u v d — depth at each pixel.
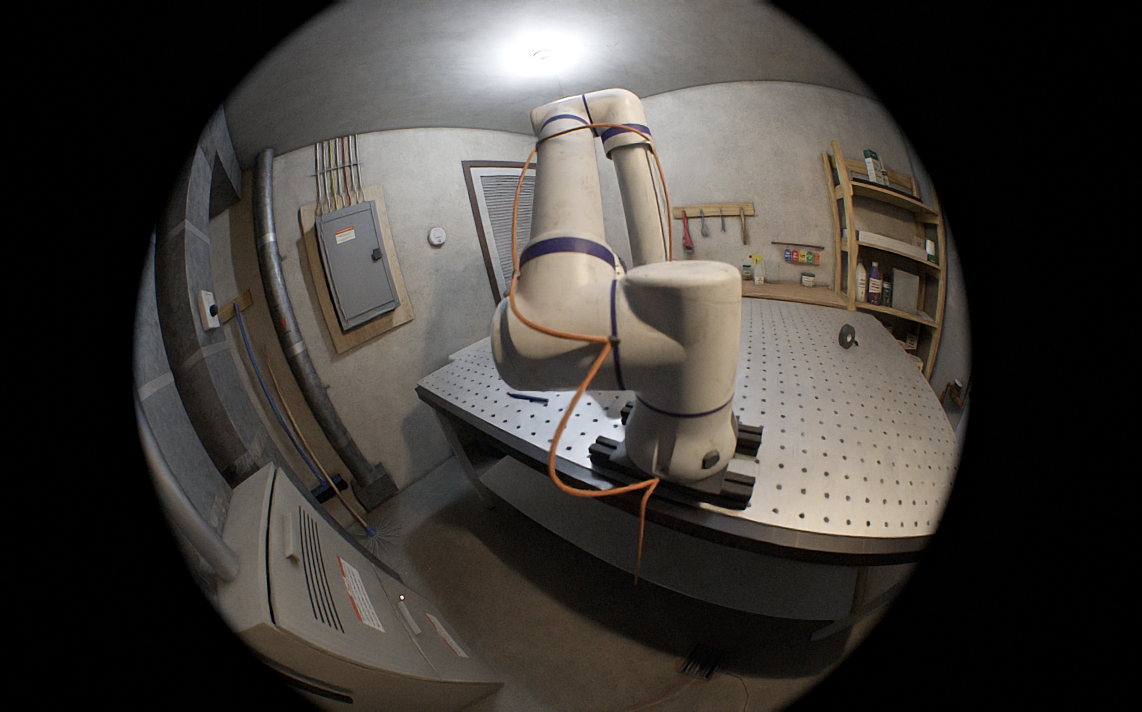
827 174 0.688
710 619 0.543
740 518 0.281
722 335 0.257
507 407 0.721
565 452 0.519
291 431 0.985
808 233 1.040
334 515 1.161
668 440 0.337
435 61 0.585
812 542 0.179
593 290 0.327
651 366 0.296
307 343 1.049
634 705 0.283
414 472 1.637
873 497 0.149
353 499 1.283
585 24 0.475
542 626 0.705
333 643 0.128
